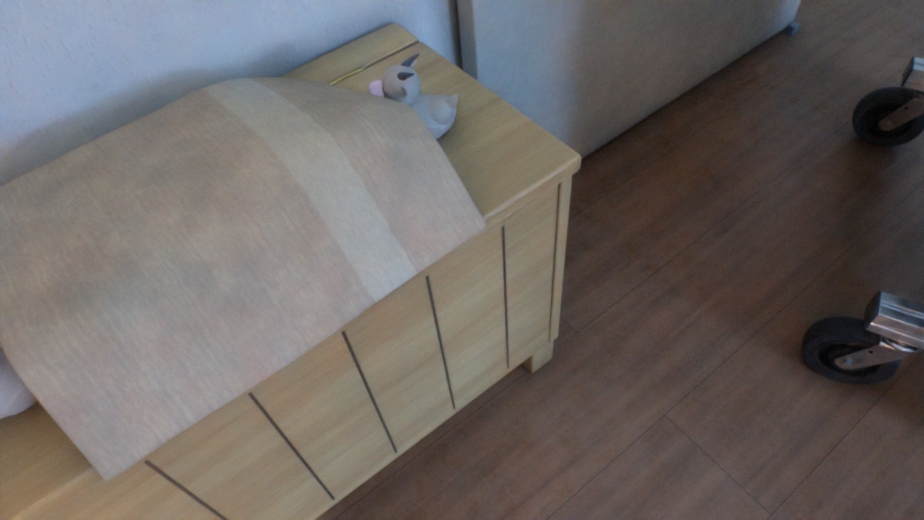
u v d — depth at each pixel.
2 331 0.448
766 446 0.899
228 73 0.740
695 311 1.049
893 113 1.181
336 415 0.683
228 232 0.512
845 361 0.898
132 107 0.693
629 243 1.149
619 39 1.107
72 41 0.615
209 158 0.545
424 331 0.691
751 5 1.334
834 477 0.865
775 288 1.064
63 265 0.483
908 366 0.958
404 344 0.681
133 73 0.671
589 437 0.928
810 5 1.581
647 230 1.165
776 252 1.111
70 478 0.470
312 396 0.629
